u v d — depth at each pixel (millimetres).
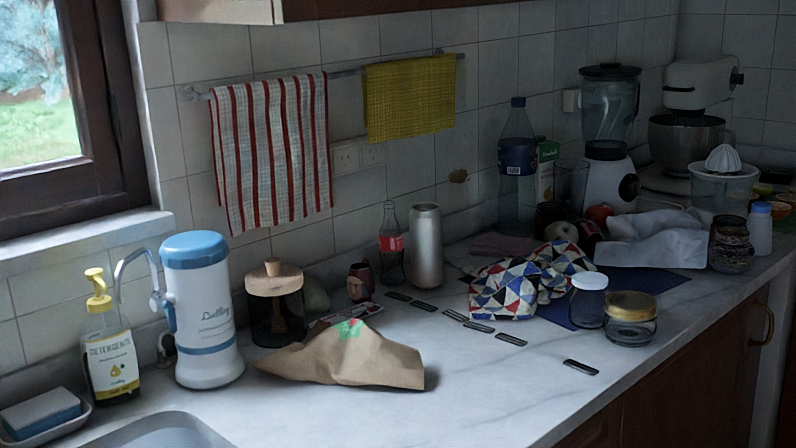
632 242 1642
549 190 1814
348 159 1432
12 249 1075
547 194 1813
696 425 1543
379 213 1571
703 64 1944
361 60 1449
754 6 2139
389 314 1396
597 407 1116
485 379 1163
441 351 1253
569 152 2033
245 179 1242
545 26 1839
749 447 1834
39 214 1141
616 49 2091
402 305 1431
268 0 935
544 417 1059
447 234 1722
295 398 1132
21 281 1086
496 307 1388
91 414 1112
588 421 1207
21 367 1112
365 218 1546
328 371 1167
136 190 1242
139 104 1206
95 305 1079
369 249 1554
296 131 1282
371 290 1432
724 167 1633
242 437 1042
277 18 935
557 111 1952
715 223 1585
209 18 1045
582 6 1931
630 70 1744
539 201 1802
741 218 1590
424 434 1032
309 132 1312
